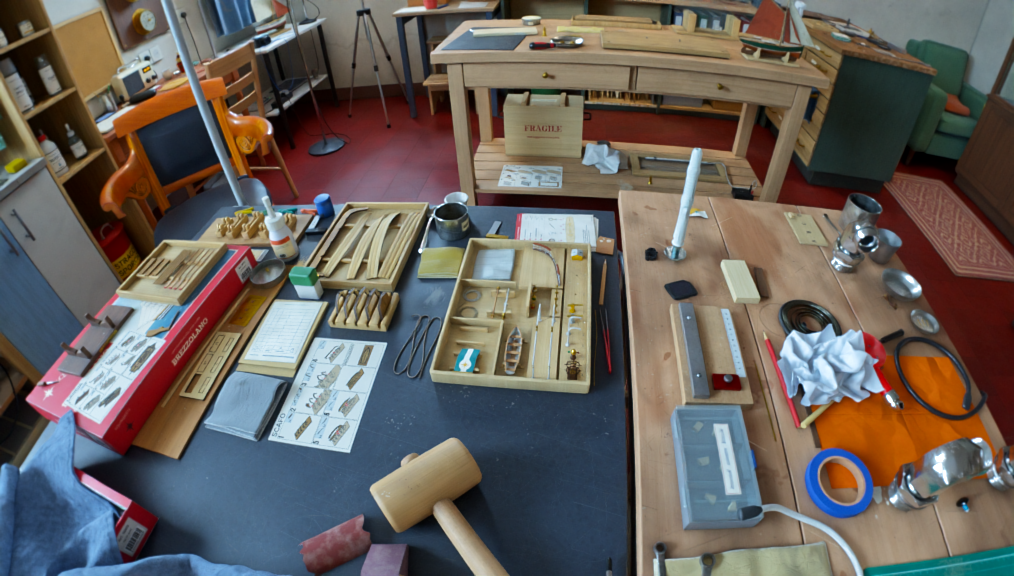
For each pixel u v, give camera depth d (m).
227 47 2.700
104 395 0.532
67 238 1.356
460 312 0.704
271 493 0.500
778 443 0.506
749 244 0.780
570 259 0.772
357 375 0.627
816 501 0.444
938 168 2.691
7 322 1.119
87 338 0.603
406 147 2.826
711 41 1.623
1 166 1.226
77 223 1.395
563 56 1.542
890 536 0.406
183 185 1.687
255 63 1.903
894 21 2.532
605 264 0.775
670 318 0.660
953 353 0.579
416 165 2.640
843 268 0.713
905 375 0.558
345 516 0.484
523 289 0.735
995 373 1.413
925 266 1.899
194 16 2.329
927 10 2.403
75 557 0.378
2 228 1.079
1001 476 0.403
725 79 1.539
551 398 0.595
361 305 0.707
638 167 2.117
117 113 1.755
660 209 0.860
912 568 0.373
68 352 0.571
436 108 3.291
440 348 0.636
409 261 0.802
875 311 0.652
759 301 0.678
